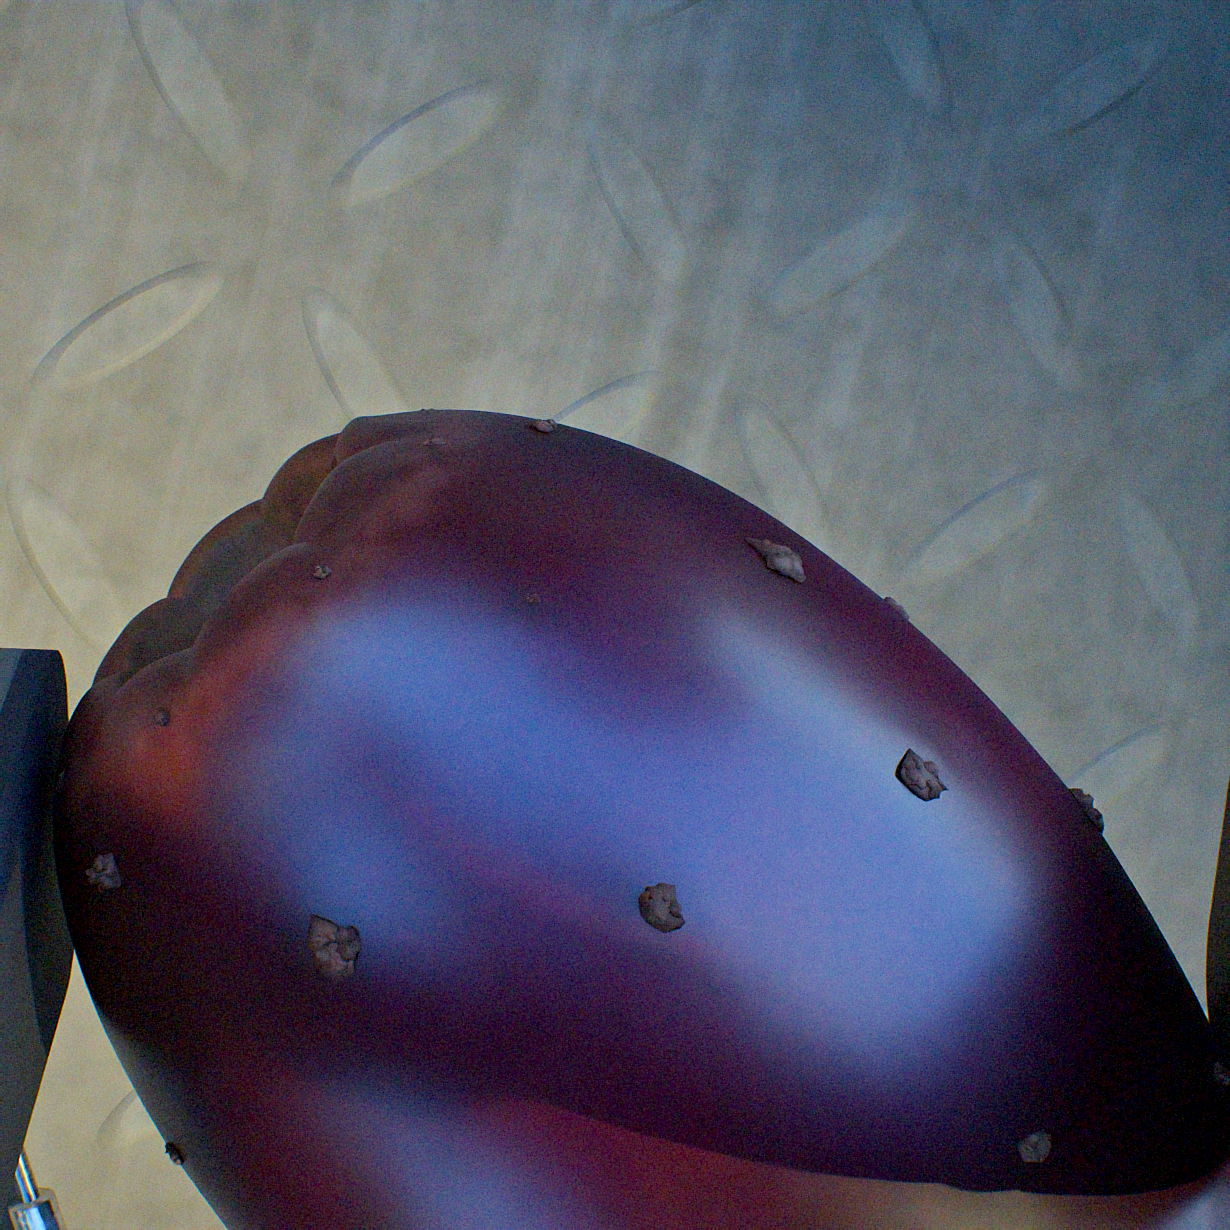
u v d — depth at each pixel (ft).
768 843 0.546
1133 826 1.625
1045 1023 0.565
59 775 0.585
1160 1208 0.577
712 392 1.493
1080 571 1.586
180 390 1.397
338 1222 0.561
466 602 0.548
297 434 1.420
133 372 1.387
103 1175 1.449
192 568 0.623
